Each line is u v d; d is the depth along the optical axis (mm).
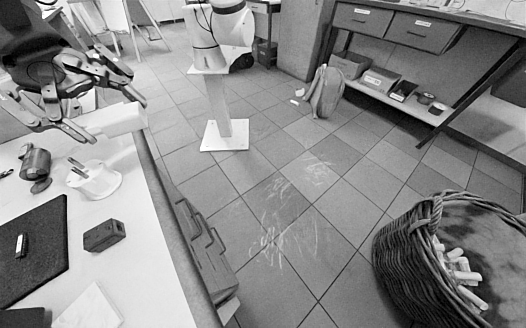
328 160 1233
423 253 490
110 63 222
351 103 1778
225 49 2008
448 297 415
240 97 1815
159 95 1832
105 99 1777
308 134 1425
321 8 1455
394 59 1540
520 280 520
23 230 194
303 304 688
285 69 2208
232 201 1005
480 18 776
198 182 1087
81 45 2306
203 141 1328
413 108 1300
